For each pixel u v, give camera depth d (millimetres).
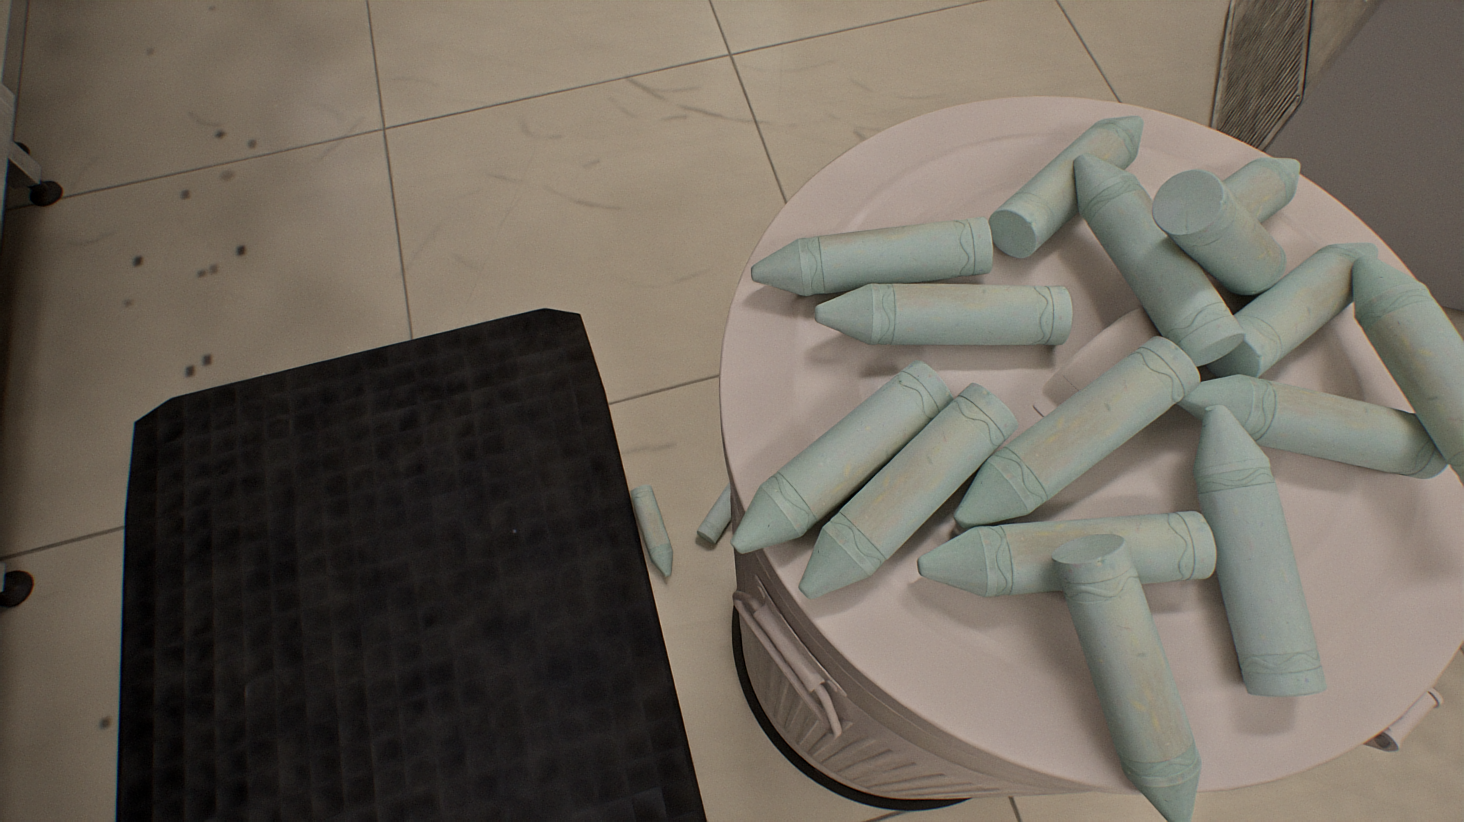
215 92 1251
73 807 846
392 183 1176
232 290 1103
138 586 933
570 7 1318
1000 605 330
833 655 344
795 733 718
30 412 1032
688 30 1294
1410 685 322
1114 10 1302
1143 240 345
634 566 937
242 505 972
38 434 1020
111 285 1109
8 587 922
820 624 334
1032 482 318
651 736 862
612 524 958
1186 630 324
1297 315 346
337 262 1120
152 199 1168
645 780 845
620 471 985
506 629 909
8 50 1291
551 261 1118
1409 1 764
